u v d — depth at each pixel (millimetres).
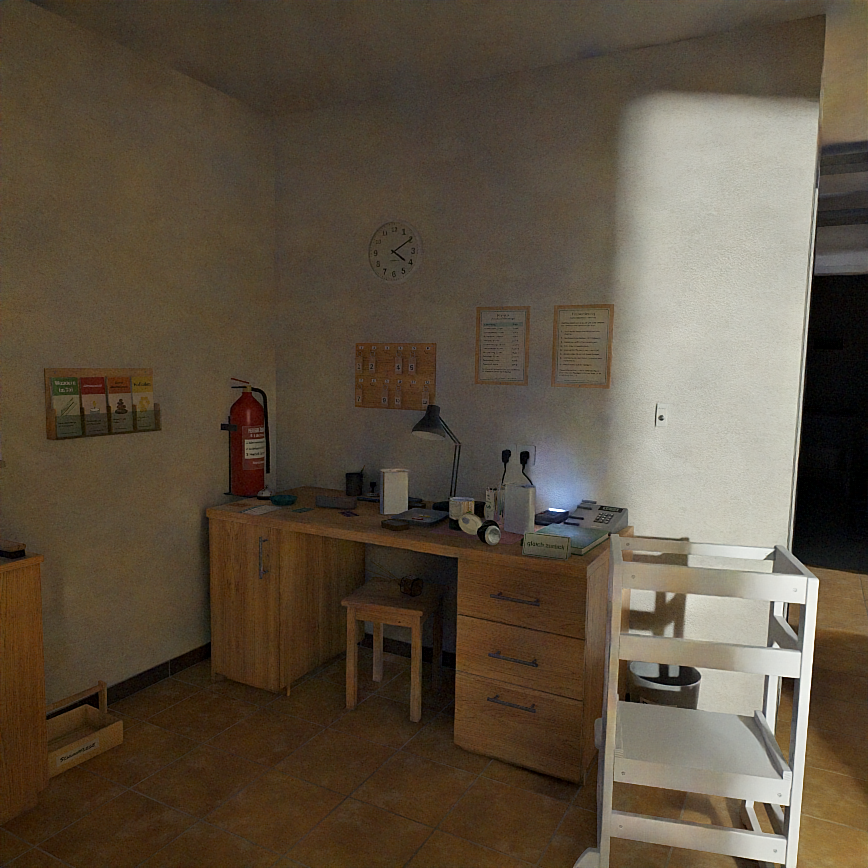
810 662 1648
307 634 3009
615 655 1747
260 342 3446
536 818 2167
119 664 2849
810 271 2738
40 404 2484
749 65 2453
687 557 2689
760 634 2591
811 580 1631
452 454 3125
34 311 2442
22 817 2125
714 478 2620
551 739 2307
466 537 2517
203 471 3177
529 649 2317
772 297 2480
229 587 2931
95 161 2607
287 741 2576
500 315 2960
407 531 2597
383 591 2878
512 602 2331
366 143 3198
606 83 2683
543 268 2859
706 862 1989
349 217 3274
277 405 3569
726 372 2570
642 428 2728
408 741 2594
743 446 2564
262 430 3264
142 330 2839
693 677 2608
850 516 6385
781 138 2426
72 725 2605
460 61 2759
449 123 2999
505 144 2891
